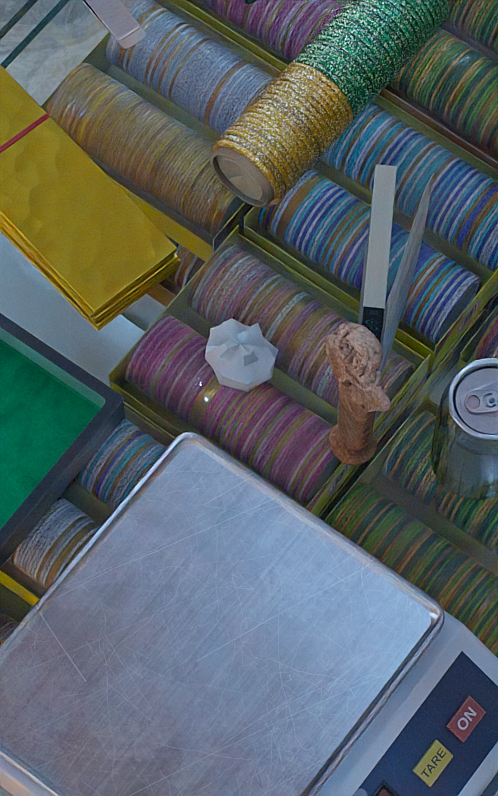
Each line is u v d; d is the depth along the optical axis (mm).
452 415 1462
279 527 1444
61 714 1394
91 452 1560
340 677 1404
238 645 1412
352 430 1521
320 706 1396
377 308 1435
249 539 1441
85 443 1539
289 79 1623
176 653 1410
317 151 1623
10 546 1525
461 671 1431
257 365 1565
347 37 1634
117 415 1562
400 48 1648
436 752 1419
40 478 1557
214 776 1378
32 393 1583
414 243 1510
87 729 1390
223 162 1623
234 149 1600
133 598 1424
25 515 1518
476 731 1434
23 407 1578
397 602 1424
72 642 1413
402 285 1517
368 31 1636
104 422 1546
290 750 1385
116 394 1554
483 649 1441
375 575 1431
